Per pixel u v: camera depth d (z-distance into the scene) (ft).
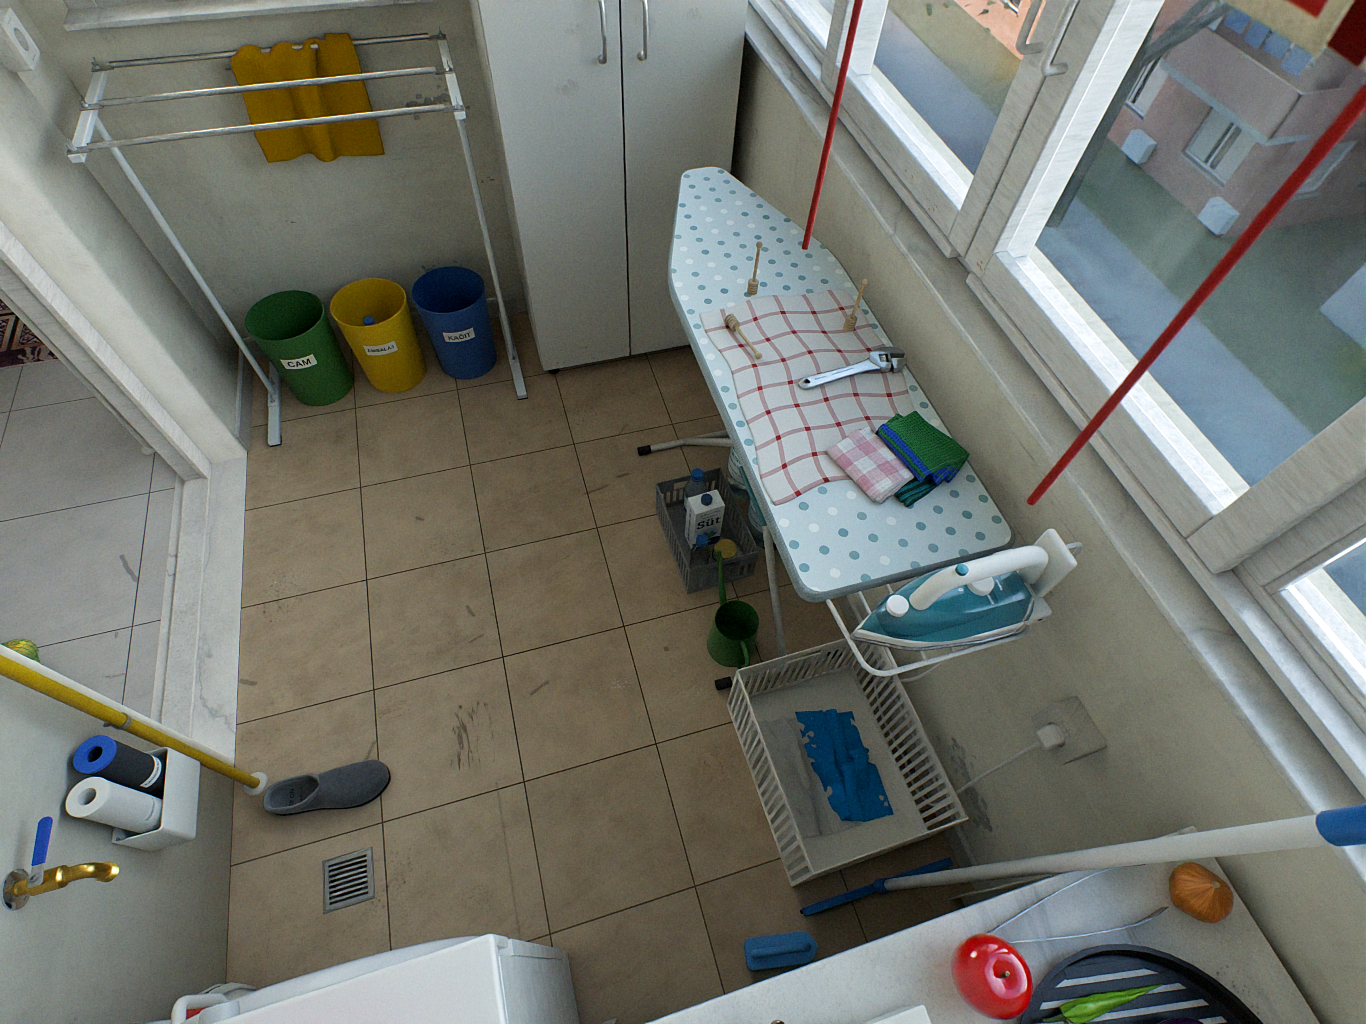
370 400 7.568
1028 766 4.193
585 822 5.357
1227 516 2.610
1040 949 2.733
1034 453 3.545
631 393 7.759
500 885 5.106
